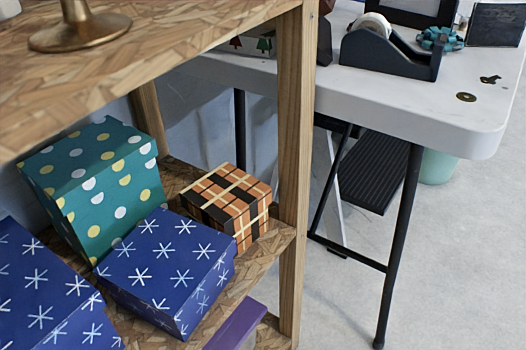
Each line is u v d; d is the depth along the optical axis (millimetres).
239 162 929
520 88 2046
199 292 481
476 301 1058
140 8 366
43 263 436
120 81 253
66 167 530
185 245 524
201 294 488
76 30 292
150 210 635
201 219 577
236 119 848
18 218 617
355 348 977
